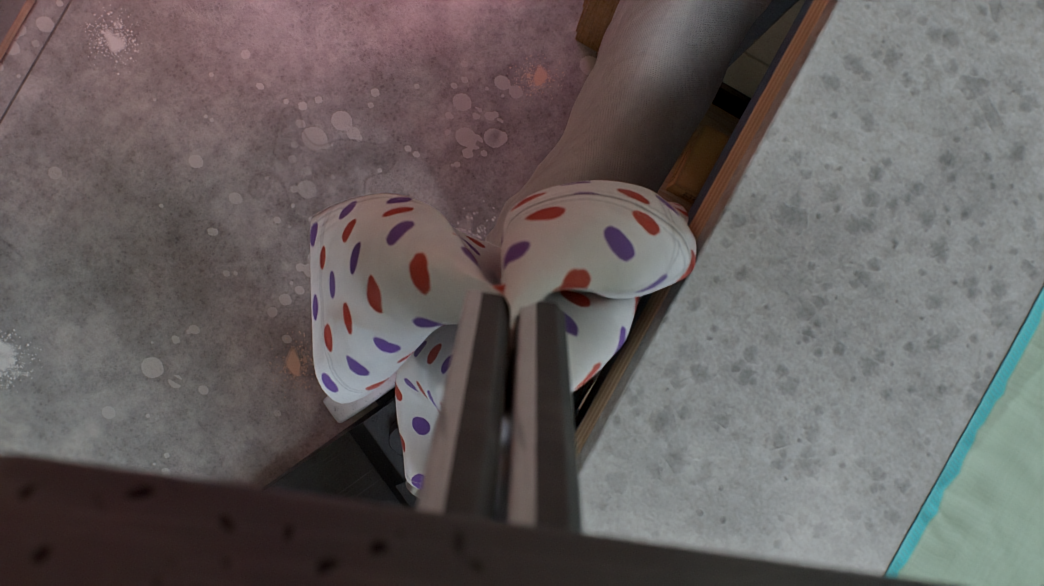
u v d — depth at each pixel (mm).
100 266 1033
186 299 1038
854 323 200
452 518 52
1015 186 202
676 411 198
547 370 91
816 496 199
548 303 111
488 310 106
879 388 200
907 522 200
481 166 1057
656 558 51
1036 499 201
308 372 1044
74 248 1032
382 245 173
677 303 198
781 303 199
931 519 200
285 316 1043
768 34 806
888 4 201
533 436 78
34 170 1031
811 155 200
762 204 199
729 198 200
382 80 1052
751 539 198
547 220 144
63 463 51
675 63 334
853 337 200
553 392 87
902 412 201
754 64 884
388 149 1051
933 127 202
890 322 201
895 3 201
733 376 199
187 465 1036
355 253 197
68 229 1032
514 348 108
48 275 1030
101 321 1032
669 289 211
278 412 1042
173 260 1037
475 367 90
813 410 199
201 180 1040
